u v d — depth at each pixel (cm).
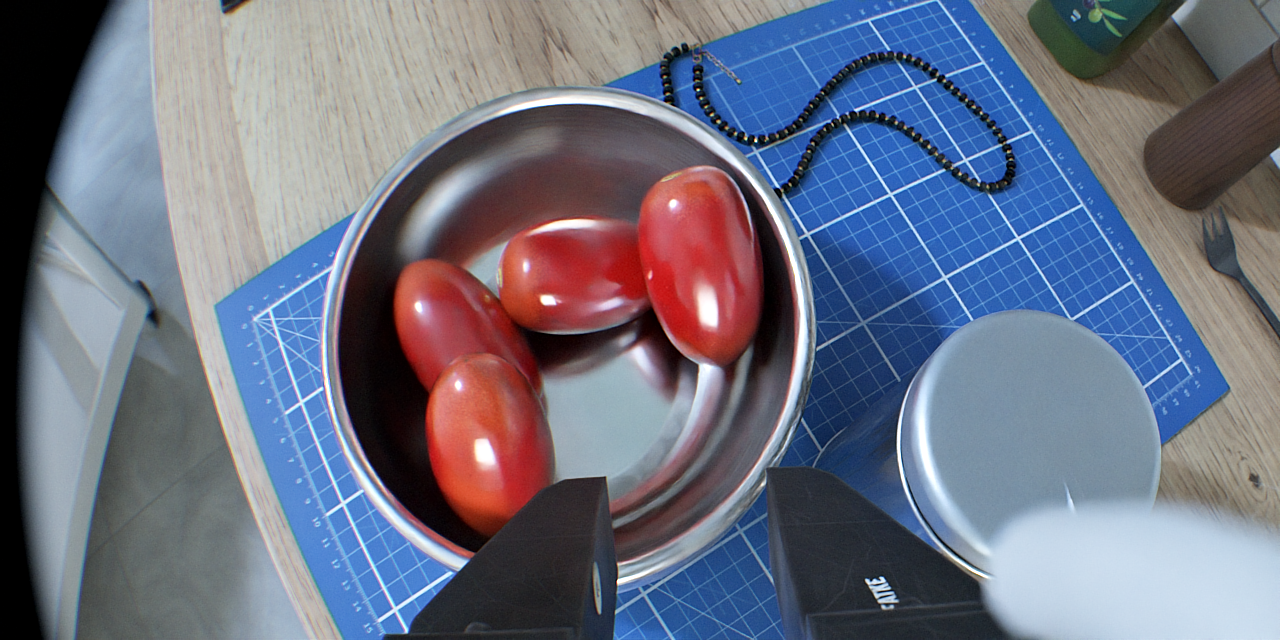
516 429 23.9
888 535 17.4
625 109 29.4
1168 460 46.7
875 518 18.1
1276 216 55.3
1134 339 47.3
